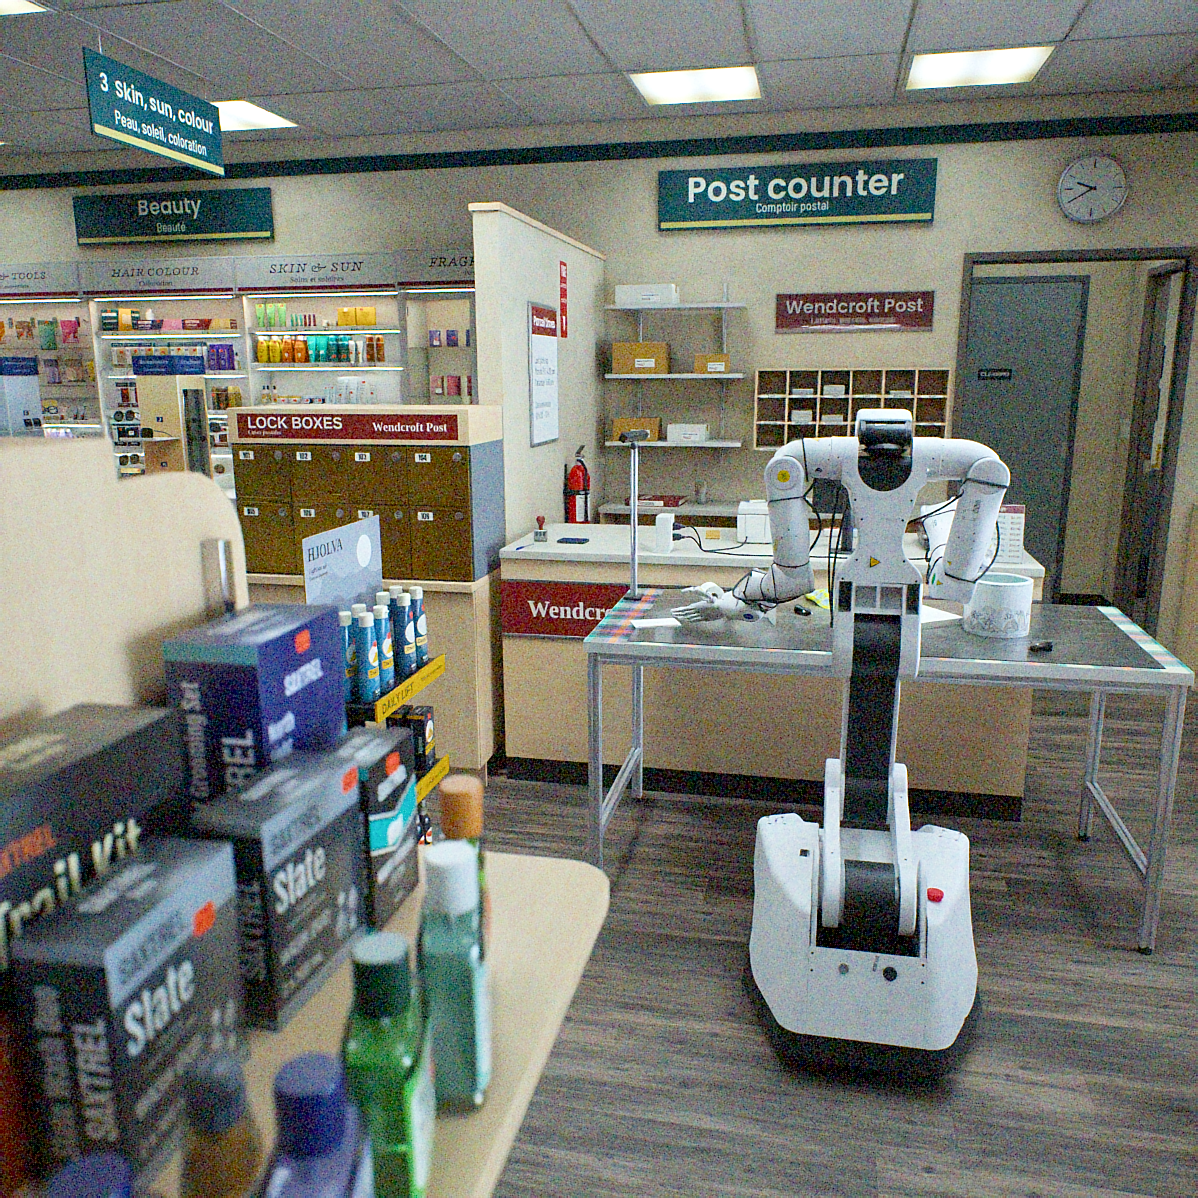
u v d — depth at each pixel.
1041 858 3.333
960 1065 2.344
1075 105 4.886
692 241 5.398
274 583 3.829
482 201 5.590
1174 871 3.243
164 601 0.750
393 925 0.747
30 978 0.478
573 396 4.982
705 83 4.659
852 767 2.567
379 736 0.768
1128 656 2.730
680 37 4.029
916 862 2.512
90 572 0.673
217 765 0.715
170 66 4.382
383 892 0.740
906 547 3.788
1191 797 3.801
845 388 5.382
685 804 3.761
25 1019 0.484
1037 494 6.694
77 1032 0.480
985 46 4.148
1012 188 5.020
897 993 2.244
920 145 5.066
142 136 3.236
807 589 2.504
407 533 3.697
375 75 4.525
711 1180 2.015
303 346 5.776
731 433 5.570
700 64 4.386
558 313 4.643
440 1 3.624
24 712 0.622
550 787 3.920
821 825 3.582
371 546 2.488
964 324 5.188
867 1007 2.253
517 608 3.821
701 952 2.804
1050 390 6.542
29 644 0.623
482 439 3.708
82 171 6.058
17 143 5.828
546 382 4.446
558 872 0.825
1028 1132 2.138
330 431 3.675
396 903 0.765
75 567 0.659
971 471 2.337
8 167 6.156
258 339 5.908
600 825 3.056
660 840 3.474
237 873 0.608
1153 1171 2.032
